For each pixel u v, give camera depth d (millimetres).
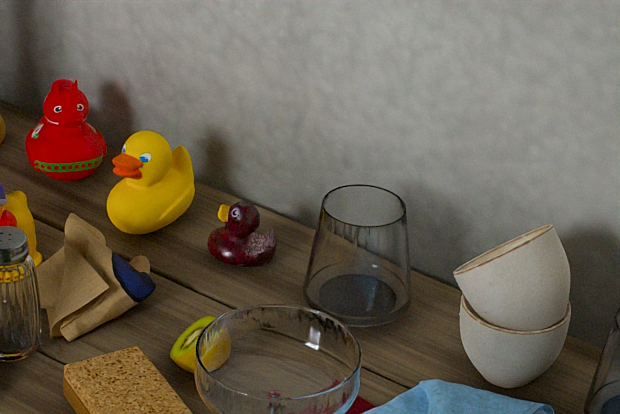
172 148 1611
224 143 1568
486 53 1358
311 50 1464
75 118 1533
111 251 1390
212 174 1593
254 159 1554
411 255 1488
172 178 1504
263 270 1462
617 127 1313
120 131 1644
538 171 1373
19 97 1712
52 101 1540
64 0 1619
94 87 1642
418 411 1282
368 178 1482
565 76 1323
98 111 1651
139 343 1361
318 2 1439
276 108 1513
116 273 1377
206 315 1400
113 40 1601
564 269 1284
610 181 1336
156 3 1550
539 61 1332
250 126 1541
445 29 1372
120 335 1369
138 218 1476
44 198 1546
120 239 1493
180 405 1245
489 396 1289
